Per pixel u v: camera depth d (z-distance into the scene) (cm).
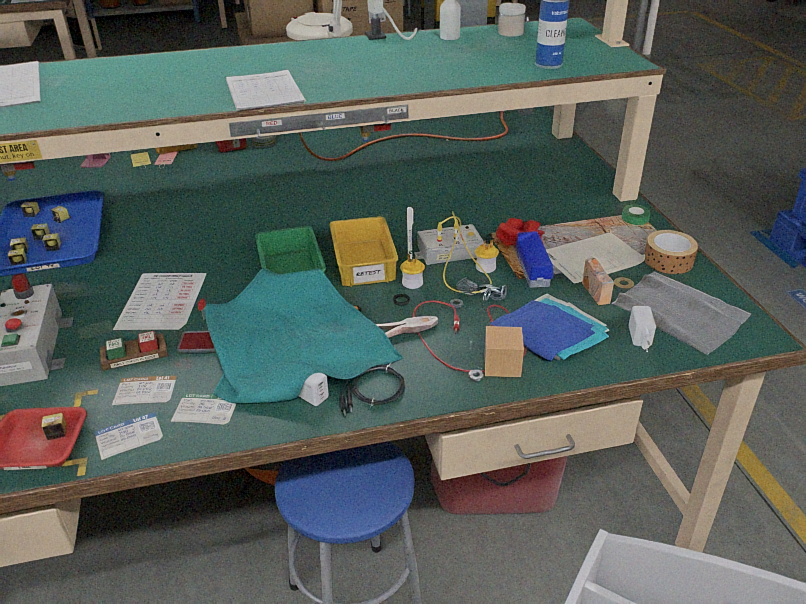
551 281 169.2
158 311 161.7
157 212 198.3
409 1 608.6
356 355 147.6
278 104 163.5
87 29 455.7
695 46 546.0
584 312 159.3
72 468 126.1
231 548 201.6
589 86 177.5
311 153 215.6
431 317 156.1
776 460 223.9
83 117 160.1
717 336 152.1
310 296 161.1
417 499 214.0
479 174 213.7
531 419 146.8
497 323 154.3
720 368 144.5
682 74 498.1
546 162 219.4
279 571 195.6
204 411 136.5
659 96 466.3
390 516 153.0
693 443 229.9
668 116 440.1
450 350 149.9
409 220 170.9
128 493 217.4
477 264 170.3
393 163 220.4
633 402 150.4
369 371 145.1
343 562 197.5
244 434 131.9
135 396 140.0
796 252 313.4
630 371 144.0
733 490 214.9
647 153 399.3
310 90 171.3
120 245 184.8
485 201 200.5
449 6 195.7
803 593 87.1
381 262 165.5
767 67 506.8
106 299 166.1
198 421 134.4
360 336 150.2
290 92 169.0
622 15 192.4
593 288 162.8
